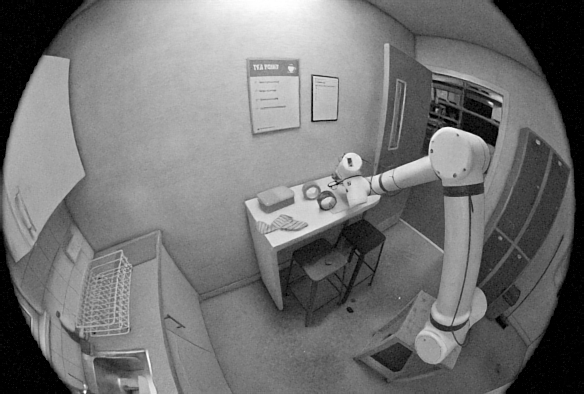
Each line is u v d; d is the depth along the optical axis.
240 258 1.412
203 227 1.102
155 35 0.407
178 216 0.973
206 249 1.199
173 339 0.548
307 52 0.823
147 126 0.648
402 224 2.222
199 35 0.528
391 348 0.821
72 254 0.438
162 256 0.913
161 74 0.552
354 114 1.234
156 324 0.470
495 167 0.860
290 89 0.912
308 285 1.600
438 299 0.367
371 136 1.449
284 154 1.134
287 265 1.767
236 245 1.321
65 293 0.279
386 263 1.728
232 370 0.920
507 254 0.615
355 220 2.019
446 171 0.313
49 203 0.215
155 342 0.405
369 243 1.162
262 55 0.737
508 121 0.557
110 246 0.772
